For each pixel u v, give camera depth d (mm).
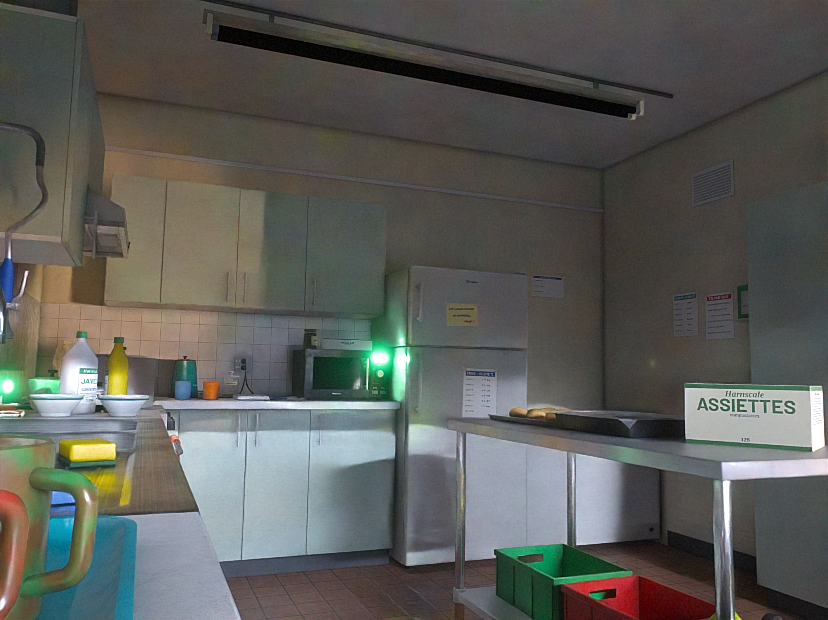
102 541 527
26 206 1998
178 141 4181
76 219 2218
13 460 346
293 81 3838
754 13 3044
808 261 3132
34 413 2218
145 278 3734
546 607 2264
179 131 4188
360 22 3185
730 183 4138
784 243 3255
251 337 4235
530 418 2578
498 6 3026
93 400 2244
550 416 2450
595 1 2972
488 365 4008
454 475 3869
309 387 3865
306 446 3728
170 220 3808
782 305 3247
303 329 4359
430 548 3779
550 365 5013
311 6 3055
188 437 3510
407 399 3829
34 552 358
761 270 3369
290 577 3616
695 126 4401
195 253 3842
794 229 3209
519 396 4066
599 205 5298
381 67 3317
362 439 3846
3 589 297
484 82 3450
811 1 2941
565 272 5130
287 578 3598
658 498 4521
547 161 5157
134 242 3729
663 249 4655
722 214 4190
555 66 3595
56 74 2058
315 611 3102
